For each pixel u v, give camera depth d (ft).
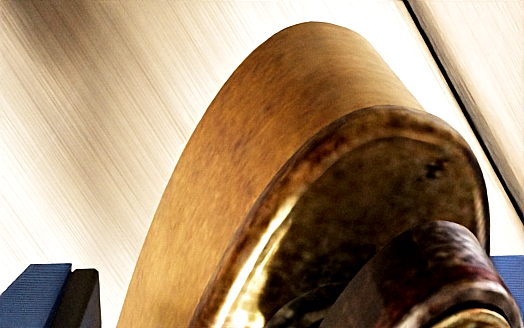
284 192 0.308
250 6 0.534
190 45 0.529
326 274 0.315
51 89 0.515
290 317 0.316
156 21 0.523
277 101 0.342
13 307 0.337
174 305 0.344
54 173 0.523
